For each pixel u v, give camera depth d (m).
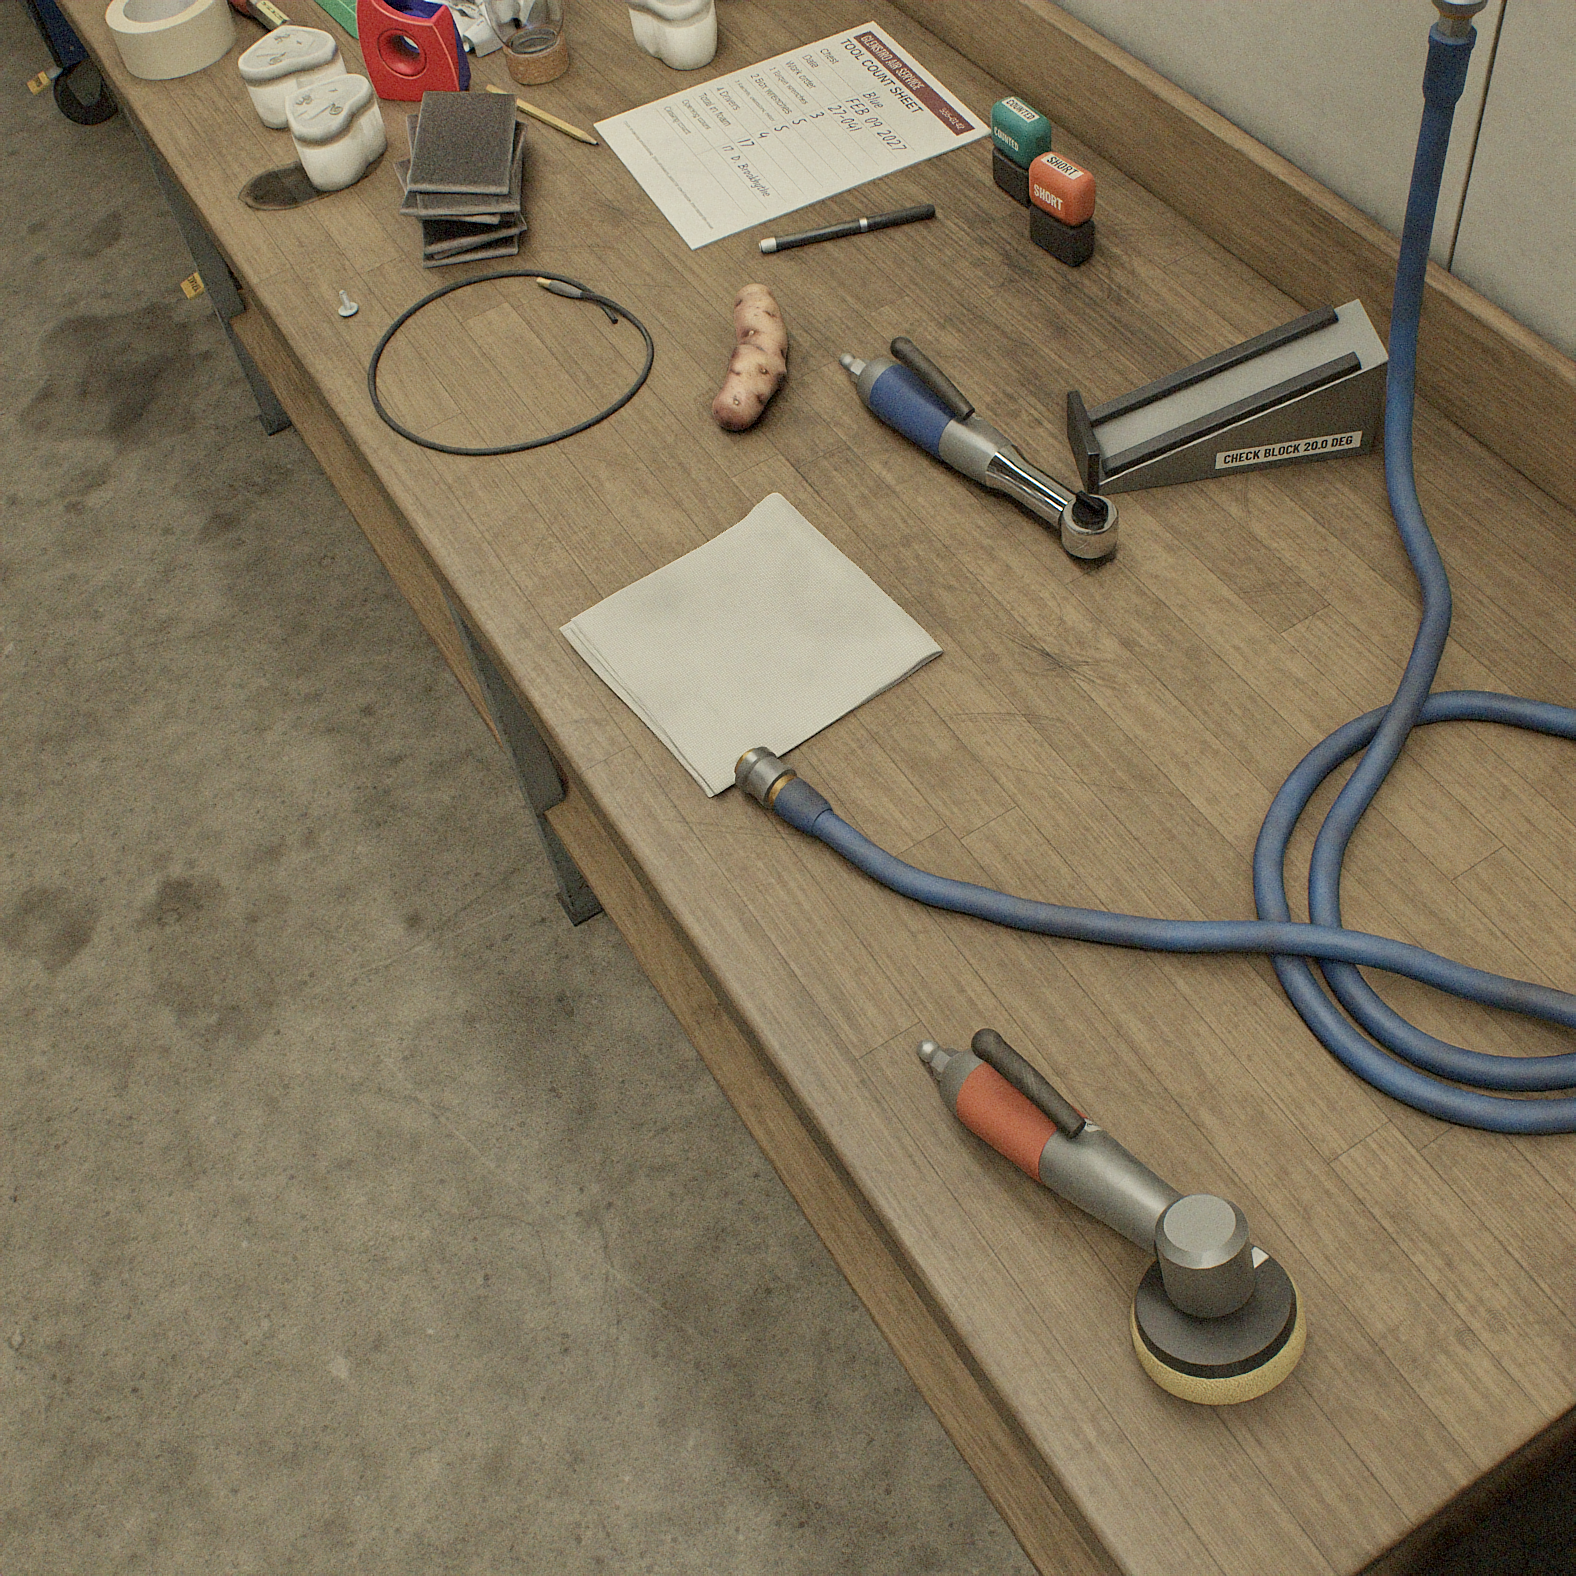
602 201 1.418
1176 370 1.220
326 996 2.090
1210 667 1.060
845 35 1.524
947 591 1.120
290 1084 2.024
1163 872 0.977
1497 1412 0.784
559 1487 1.716
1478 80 1.017
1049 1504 1.446
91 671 2.459
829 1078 0.926
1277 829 0.966
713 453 1.222
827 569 1.127
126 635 2.493
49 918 2.207
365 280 1.391
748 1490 1.694
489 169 1.361
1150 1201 0.785
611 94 1.513
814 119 1.450
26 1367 1.850
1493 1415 0.783
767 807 1.026
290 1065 2.039
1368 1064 0.878
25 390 2.868
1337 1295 0.825
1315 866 0.951
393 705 2.353
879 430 1.217
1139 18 1.279
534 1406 1.767
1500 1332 0.805
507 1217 1.895
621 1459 1.726
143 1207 1.950
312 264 1.413
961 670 1.080
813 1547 1.655
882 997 0.951
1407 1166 0.859
